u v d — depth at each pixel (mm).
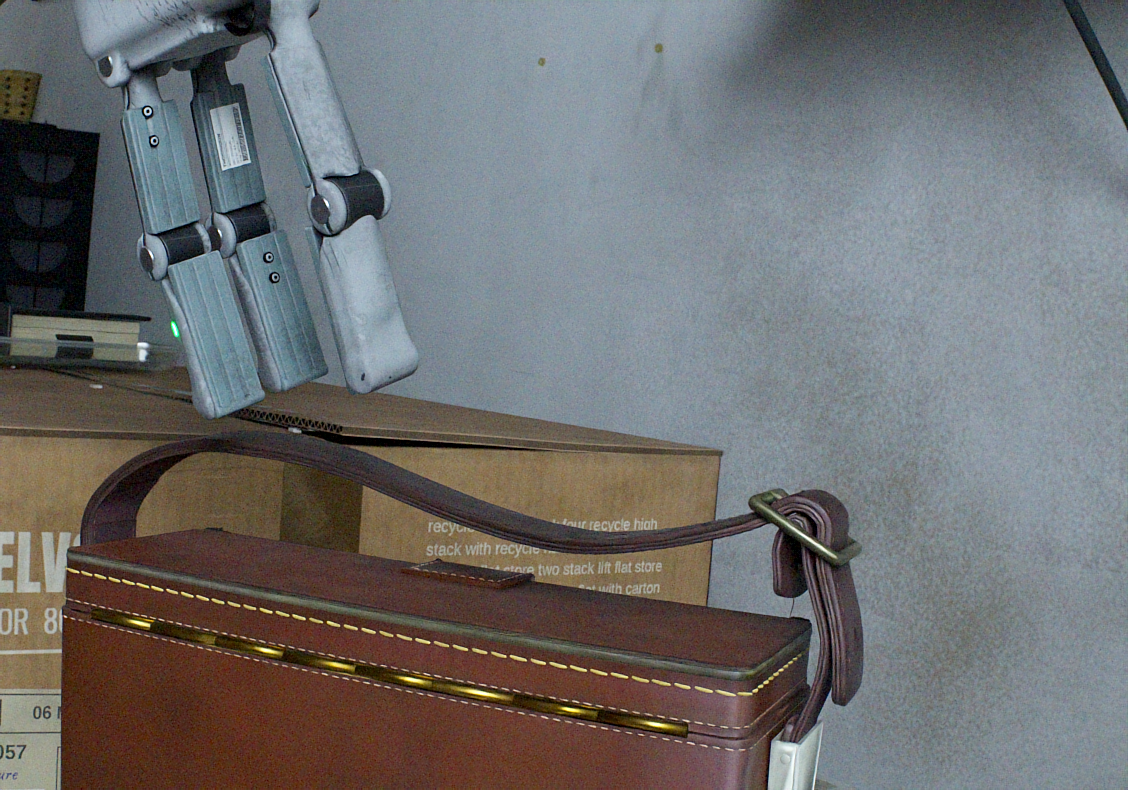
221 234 444
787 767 397
